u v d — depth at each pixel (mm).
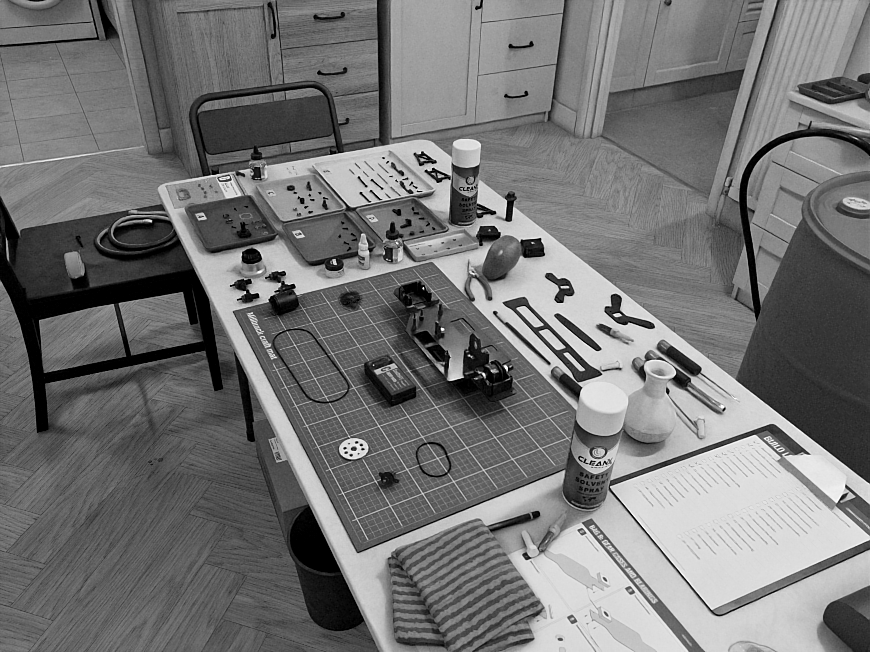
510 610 882
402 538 993
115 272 2023
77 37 5124
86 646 1644
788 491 1077
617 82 4183
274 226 1630
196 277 2071
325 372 1259
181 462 2078
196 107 2144
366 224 1685
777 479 1095
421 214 1723
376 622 895
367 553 973
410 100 3738
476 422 1172
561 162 3789
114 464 2066
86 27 5116
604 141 4024
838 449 1446
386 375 1218
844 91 2361
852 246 1343
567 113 4082
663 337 1372
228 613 1713
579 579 949
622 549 990
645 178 3661
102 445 2123
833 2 2543
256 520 1925
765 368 1555
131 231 2203
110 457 2087
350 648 1653
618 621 904
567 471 1027
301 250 1551
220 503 1966
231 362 2434
